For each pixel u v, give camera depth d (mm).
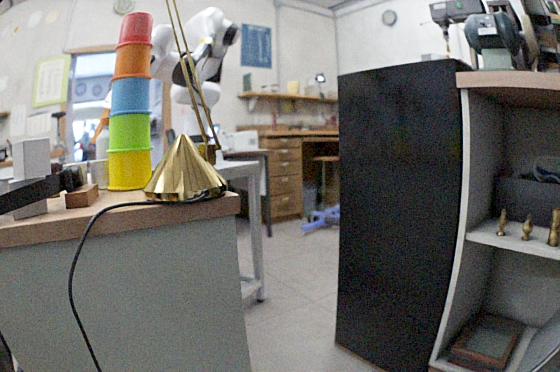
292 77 3643
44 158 311
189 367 419
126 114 472
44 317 275
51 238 280
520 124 775
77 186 369
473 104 636
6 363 231
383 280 917
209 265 427
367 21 3460
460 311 771
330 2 3601
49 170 322
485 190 739
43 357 262
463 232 668
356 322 1034
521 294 793
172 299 398
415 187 792
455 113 657
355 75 916
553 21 357
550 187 585
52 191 316
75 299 310
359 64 3725
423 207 776
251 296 1610
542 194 612
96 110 6364
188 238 405
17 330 236
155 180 376
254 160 2701
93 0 2093
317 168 3630
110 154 485
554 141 661
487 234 635
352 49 3773
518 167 807
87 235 311
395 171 844
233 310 458
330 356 1075
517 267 820
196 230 411
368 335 986
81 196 351
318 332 1254
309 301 1542
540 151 719
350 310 1057
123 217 339
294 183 3099
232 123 3277
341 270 1080
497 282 894
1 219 263
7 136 1800
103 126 579
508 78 491
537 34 430
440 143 709
